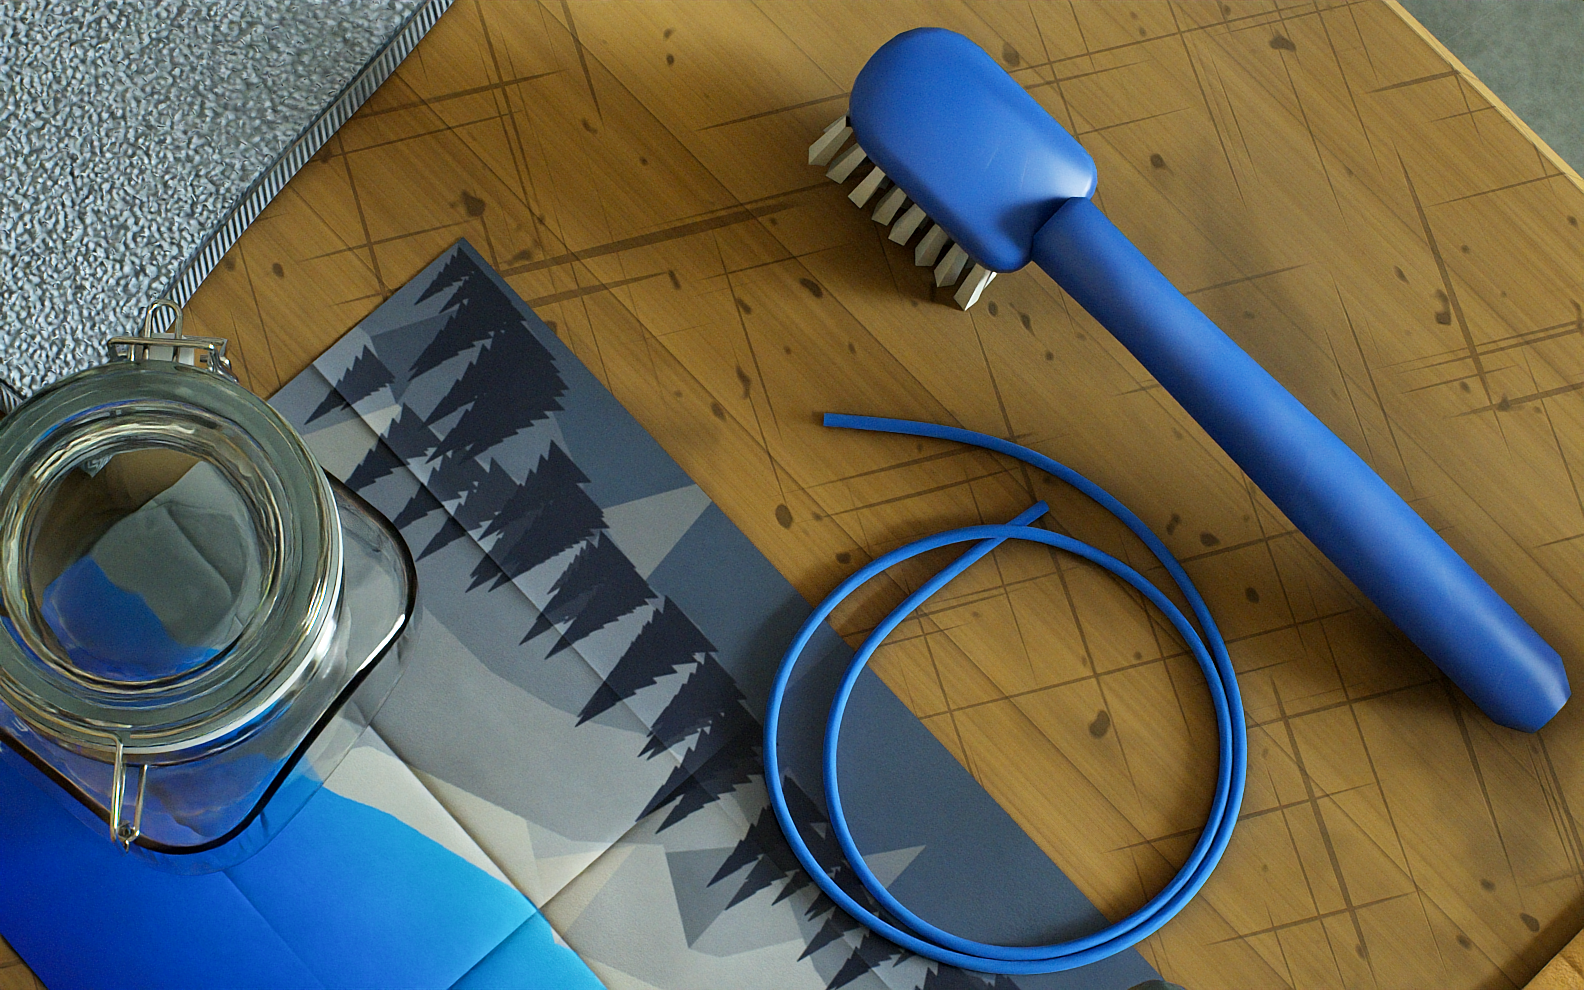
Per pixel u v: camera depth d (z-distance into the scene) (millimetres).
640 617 1092
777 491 1103
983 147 1075
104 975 1062
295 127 1130
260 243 1122
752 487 1103
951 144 1074
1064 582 1096
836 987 1063
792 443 1107
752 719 1084
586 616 1092
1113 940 1065
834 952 1066
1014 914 1069
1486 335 1118
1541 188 1131
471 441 1106
